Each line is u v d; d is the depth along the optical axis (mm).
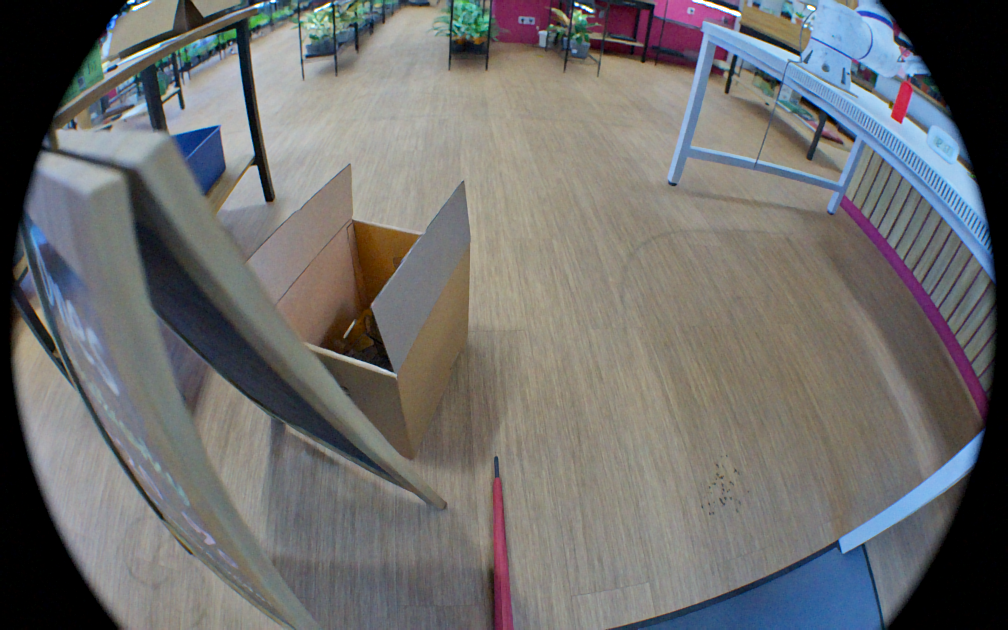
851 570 776
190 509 324
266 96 2863
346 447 708
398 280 722
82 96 458
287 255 842
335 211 984
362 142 2173
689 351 1319
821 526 895
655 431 1116
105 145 146
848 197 2215
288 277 874
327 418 422
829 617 692
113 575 625
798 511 936
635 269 1573
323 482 951
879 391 1235
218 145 1388
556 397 1176
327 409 367
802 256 1786
